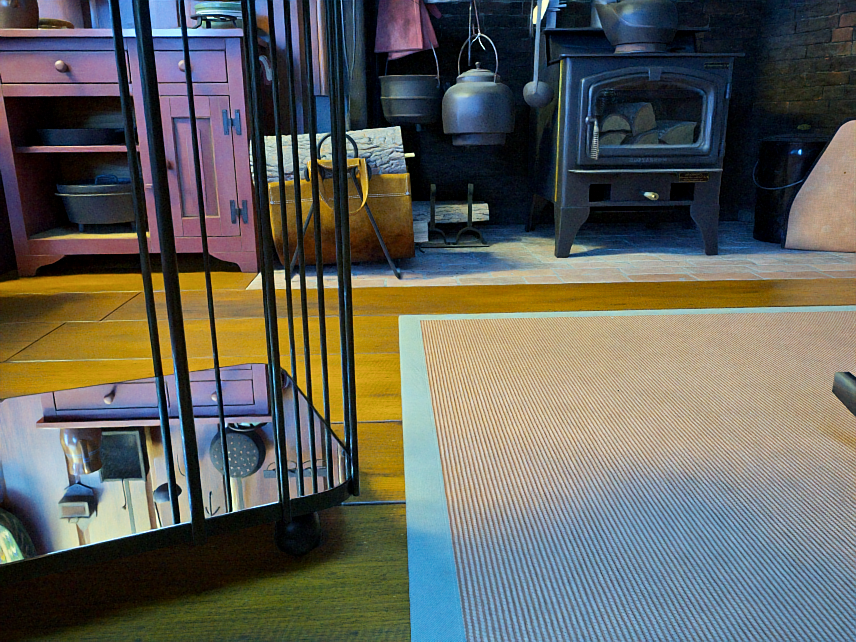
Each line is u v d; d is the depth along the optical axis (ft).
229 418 3.039
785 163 8.762
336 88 2.146
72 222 8.527
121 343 5.246
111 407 3.164
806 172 8.675
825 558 2.614
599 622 2.293
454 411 3.942
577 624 2.285
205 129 7.187
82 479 2.534
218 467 2.614
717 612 2.335
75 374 4.613
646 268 7.673
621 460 3.368
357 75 8.285
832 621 2.290
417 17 8.136
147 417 3.056
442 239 9.379
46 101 8.031
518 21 10.034
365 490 3.152
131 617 2.359
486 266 7.848
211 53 6.974
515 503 3.001
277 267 7.848
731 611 2.339
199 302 6.390
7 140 7.093
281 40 8.136
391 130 7.054
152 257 8.486
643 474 3.235
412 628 2.276
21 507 2.354
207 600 2.440
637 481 3.174
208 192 7.356
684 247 8.888
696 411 3.918
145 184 7.285
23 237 7.365
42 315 6.006
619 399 4.091
